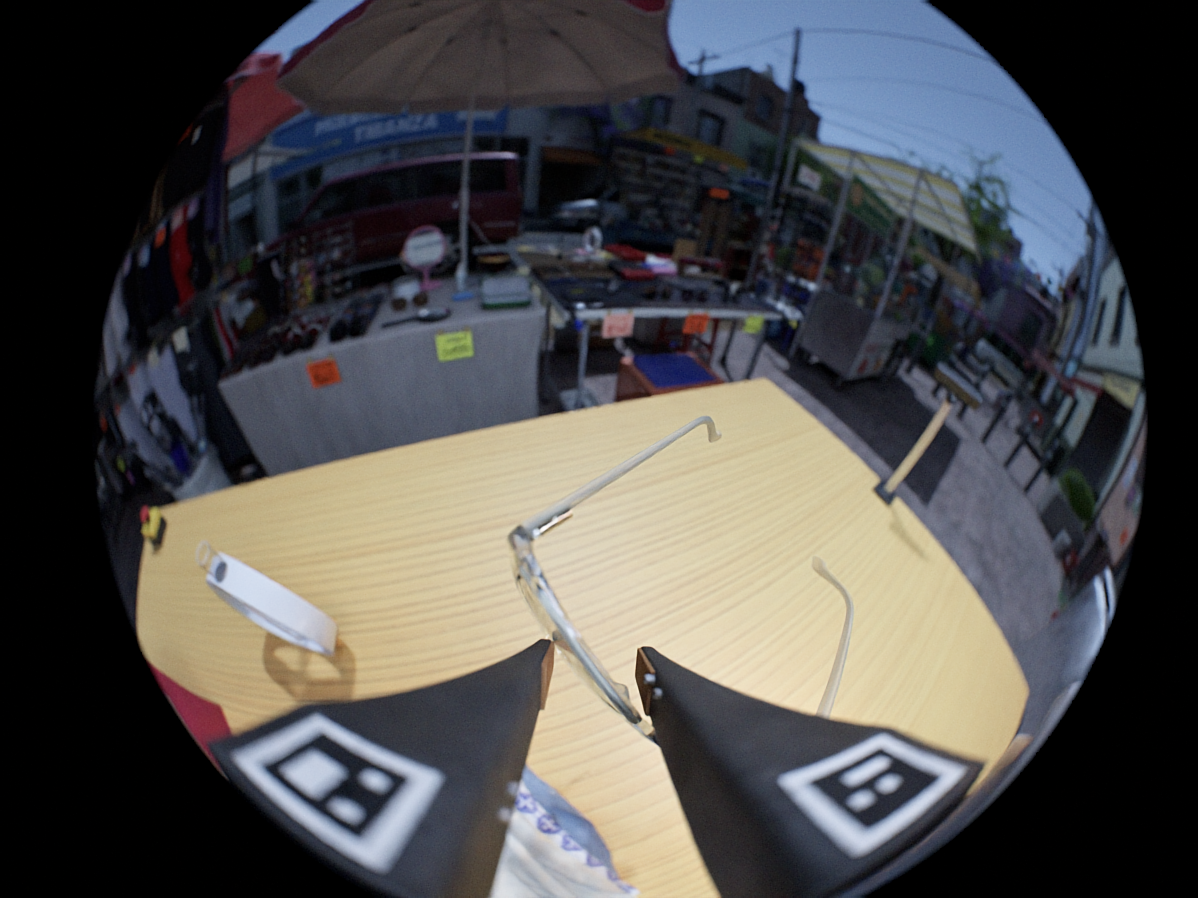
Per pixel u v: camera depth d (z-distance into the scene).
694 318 1.243
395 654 0.265
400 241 3.199
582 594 0.382
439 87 1.244
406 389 0.910
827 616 0.374
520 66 1.280
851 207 2.033
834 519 0.524
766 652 0.335
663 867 0.105
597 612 0.366
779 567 0.440
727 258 4.304
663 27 0.548
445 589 0.349
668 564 0.431
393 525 0.399
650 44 0.902
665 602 0.386
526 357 1.045
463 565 0.381
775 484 0.579
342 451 0.902
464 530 0.422
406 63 0.797
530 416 1.211
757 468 0.608
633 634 0.349
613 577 0.407
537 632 0.333
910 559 0.453
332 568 0.317
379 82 0.823
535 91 1.594
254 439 0.660
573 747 0.232
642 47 0.957
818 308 2.597
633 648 0.334
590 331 2.612
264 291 0.986
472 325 0.891
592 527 0.463
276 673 0.163
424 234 0.984
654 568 0.424
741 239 4.653
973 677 0.215
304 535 0.334
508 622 0.336
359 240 2.864
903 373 3.540
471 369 0.984
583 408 1.798
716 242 2.322
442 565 0.373
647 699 0.065
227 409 0.669
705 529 0.485
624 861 0.114
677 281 1.494
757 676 0.309
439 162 2.842
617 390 1.930
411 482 0.464
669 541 0.461
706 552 0.453
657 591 0.398
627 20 0.673
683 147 2.694
